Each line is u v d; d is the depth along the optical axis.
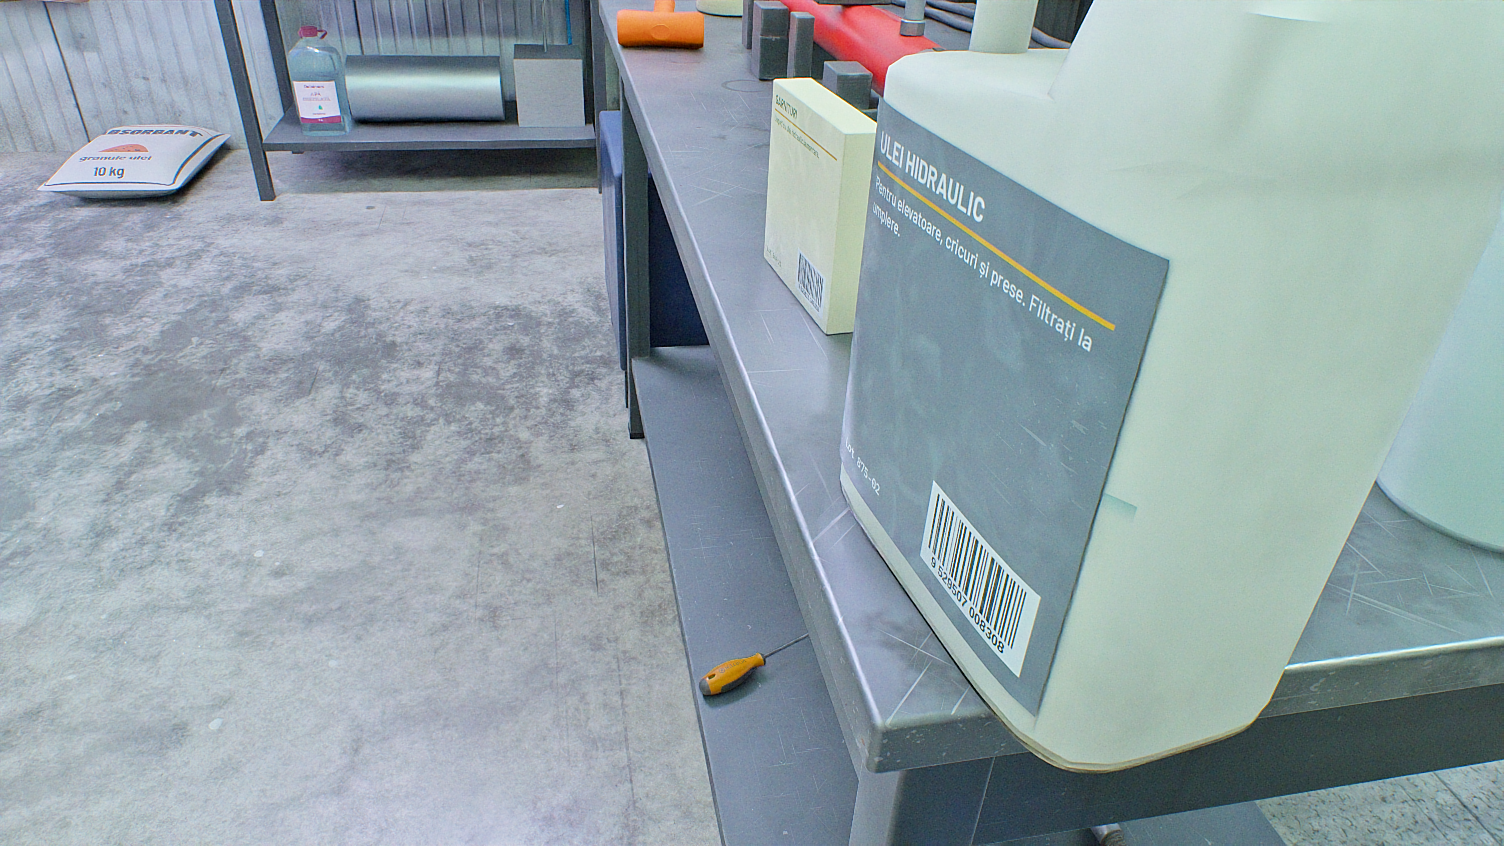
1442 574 0.440
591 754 1.385
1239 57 0.221
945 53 0.378
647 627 1.605
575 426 2.115
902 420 0.386
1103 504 0.284
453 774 1.346
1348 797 1.381
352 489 1.887
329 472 1.931
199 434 2.023
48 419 2.045
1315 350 0.252
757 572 1.435
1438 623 0.412
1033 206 0.285
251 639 1.542
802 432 0.517
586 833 1.278
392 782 1.331
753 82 1.188
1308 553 0.302
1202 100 0.229
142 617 1.572
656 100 1.093
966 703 0.362
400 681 1.483
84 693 1.436
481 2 3.529
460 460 1.986
